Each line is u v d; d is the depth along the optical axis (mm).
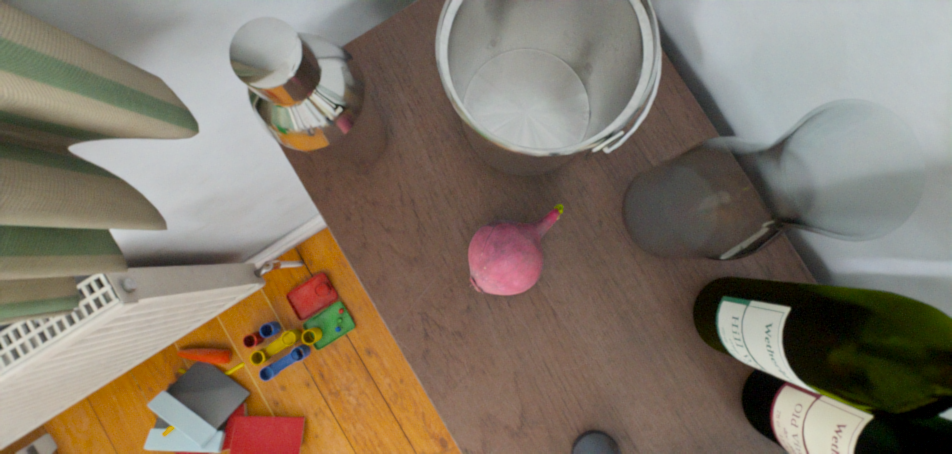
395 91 514
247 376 1387
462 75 462
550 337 495
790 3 366
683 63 531
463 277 500
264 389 1384
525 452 488
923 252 383
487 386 493
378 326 1391
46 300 387
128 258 844
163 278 859
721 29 449
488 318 497
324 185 508
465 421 491
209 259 1112
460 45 409
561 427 489
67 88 288
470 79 505
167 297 859
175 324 1060
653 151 506
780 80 418
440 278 501
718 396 489
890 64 323
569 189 504
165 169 646
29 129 374
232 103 595
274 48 287
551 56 510
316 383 1383
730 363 491
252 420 1323
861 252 445
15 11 286
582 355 494
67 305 406
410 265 502
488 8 407
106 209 361
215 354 1356
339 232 505
